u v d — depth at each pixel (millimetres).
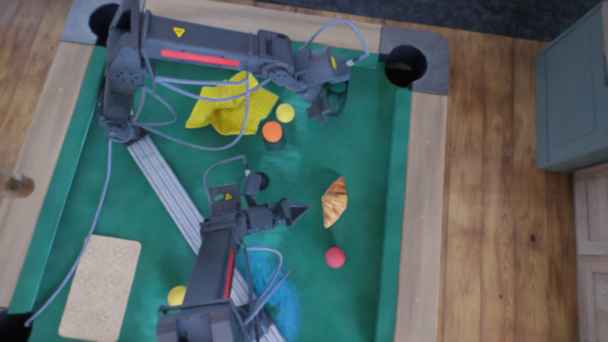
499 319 1543
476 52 1866
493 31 1896
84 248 801
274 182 859
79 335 759
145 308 780
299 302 793
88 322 766
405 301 763
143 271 799
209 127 888
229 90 880
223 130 876
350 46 912
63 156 818
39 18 1835
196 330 389
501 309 1553
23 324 836
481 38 1888
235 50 533
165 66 926
